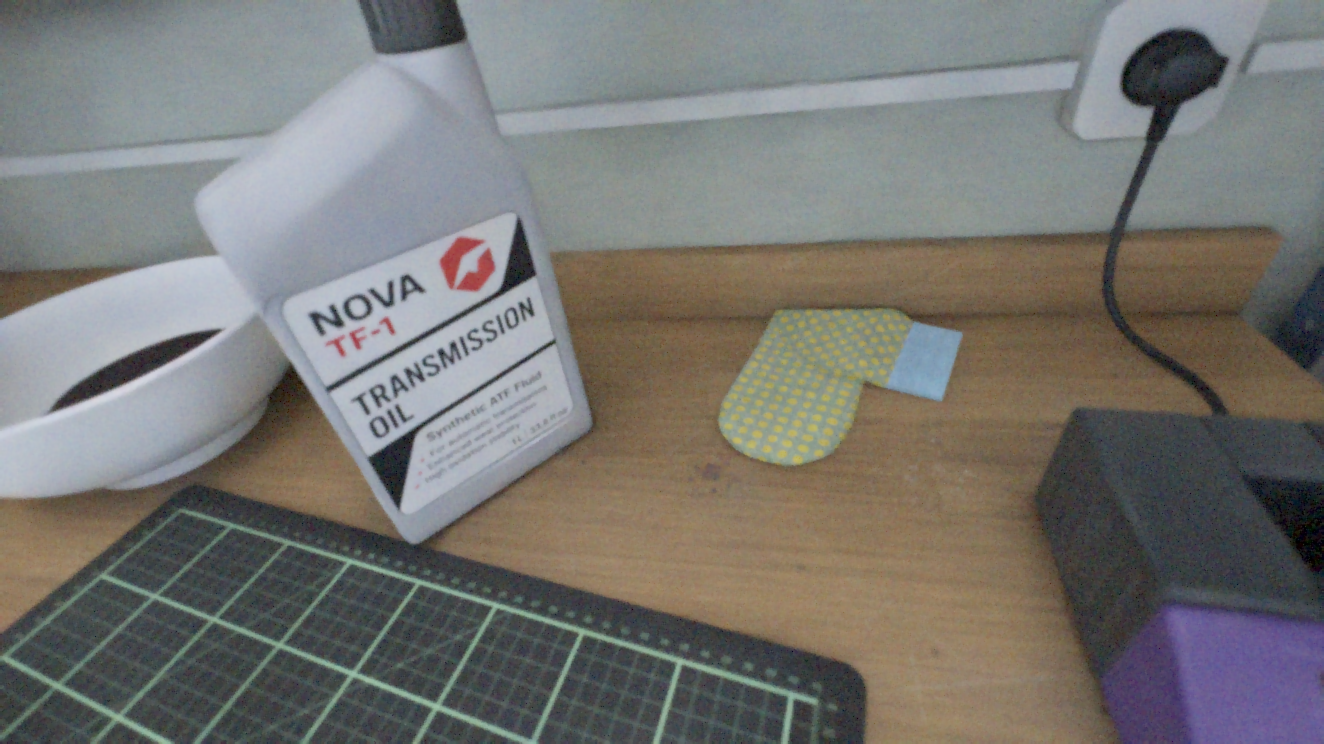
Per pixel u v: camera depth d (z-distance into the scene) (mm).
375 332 259
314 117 229
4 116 508
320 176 222
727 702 237
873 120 390
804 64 376
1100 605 226
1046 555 277
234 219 212
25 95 491
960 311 441
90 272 591
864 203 426
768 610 272
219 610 303
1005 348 407
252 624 294
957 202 414
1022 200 406
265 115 464
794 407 379
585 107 401
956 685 236
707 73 389
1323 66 319
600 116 403
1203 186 381
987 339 418
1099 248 394
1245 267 385
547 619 277
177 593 316
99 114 490
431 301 271
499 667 260
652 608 280
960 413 361
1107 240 394
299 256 225
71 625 307
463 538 328
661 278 469
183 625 299
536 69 407
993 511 300
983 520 297
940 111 379
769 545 300
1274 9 320
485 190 266
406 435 291
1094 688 229
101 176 531
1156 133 332
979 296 431
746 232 456
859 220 435
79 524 376
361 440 275
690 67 389
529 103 422
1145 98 331
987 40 351
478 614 283
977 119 379
